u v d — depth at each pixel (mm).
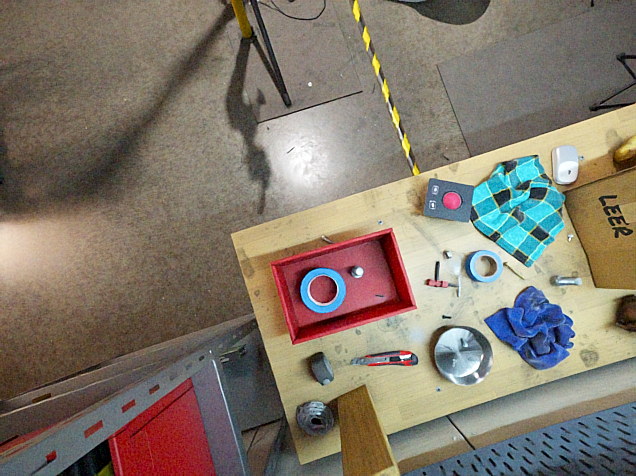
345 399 680
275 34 1713
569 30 1712
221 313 1582
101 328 1576
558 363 682
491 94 1681
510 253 742
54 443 269
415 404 714
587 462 488
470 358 708
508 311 706
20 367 1560
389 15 1733
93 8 1736
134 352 1448
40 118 1678
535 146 771
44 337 1573
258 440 911
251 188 1642
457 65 1697
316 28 1716
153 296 1590
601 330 729
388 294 725
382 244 736
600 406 622
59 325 1578
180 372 476
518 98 1678
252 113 1682
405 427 709
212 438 593
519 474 501
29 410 600
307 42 1709
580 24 1714
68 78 1699
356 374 720
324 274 680
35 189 1643
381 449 454
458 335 716
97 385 603
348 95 1685
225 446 592
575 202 723
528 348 703
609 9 1721
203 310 1583
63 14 1732
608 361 723
